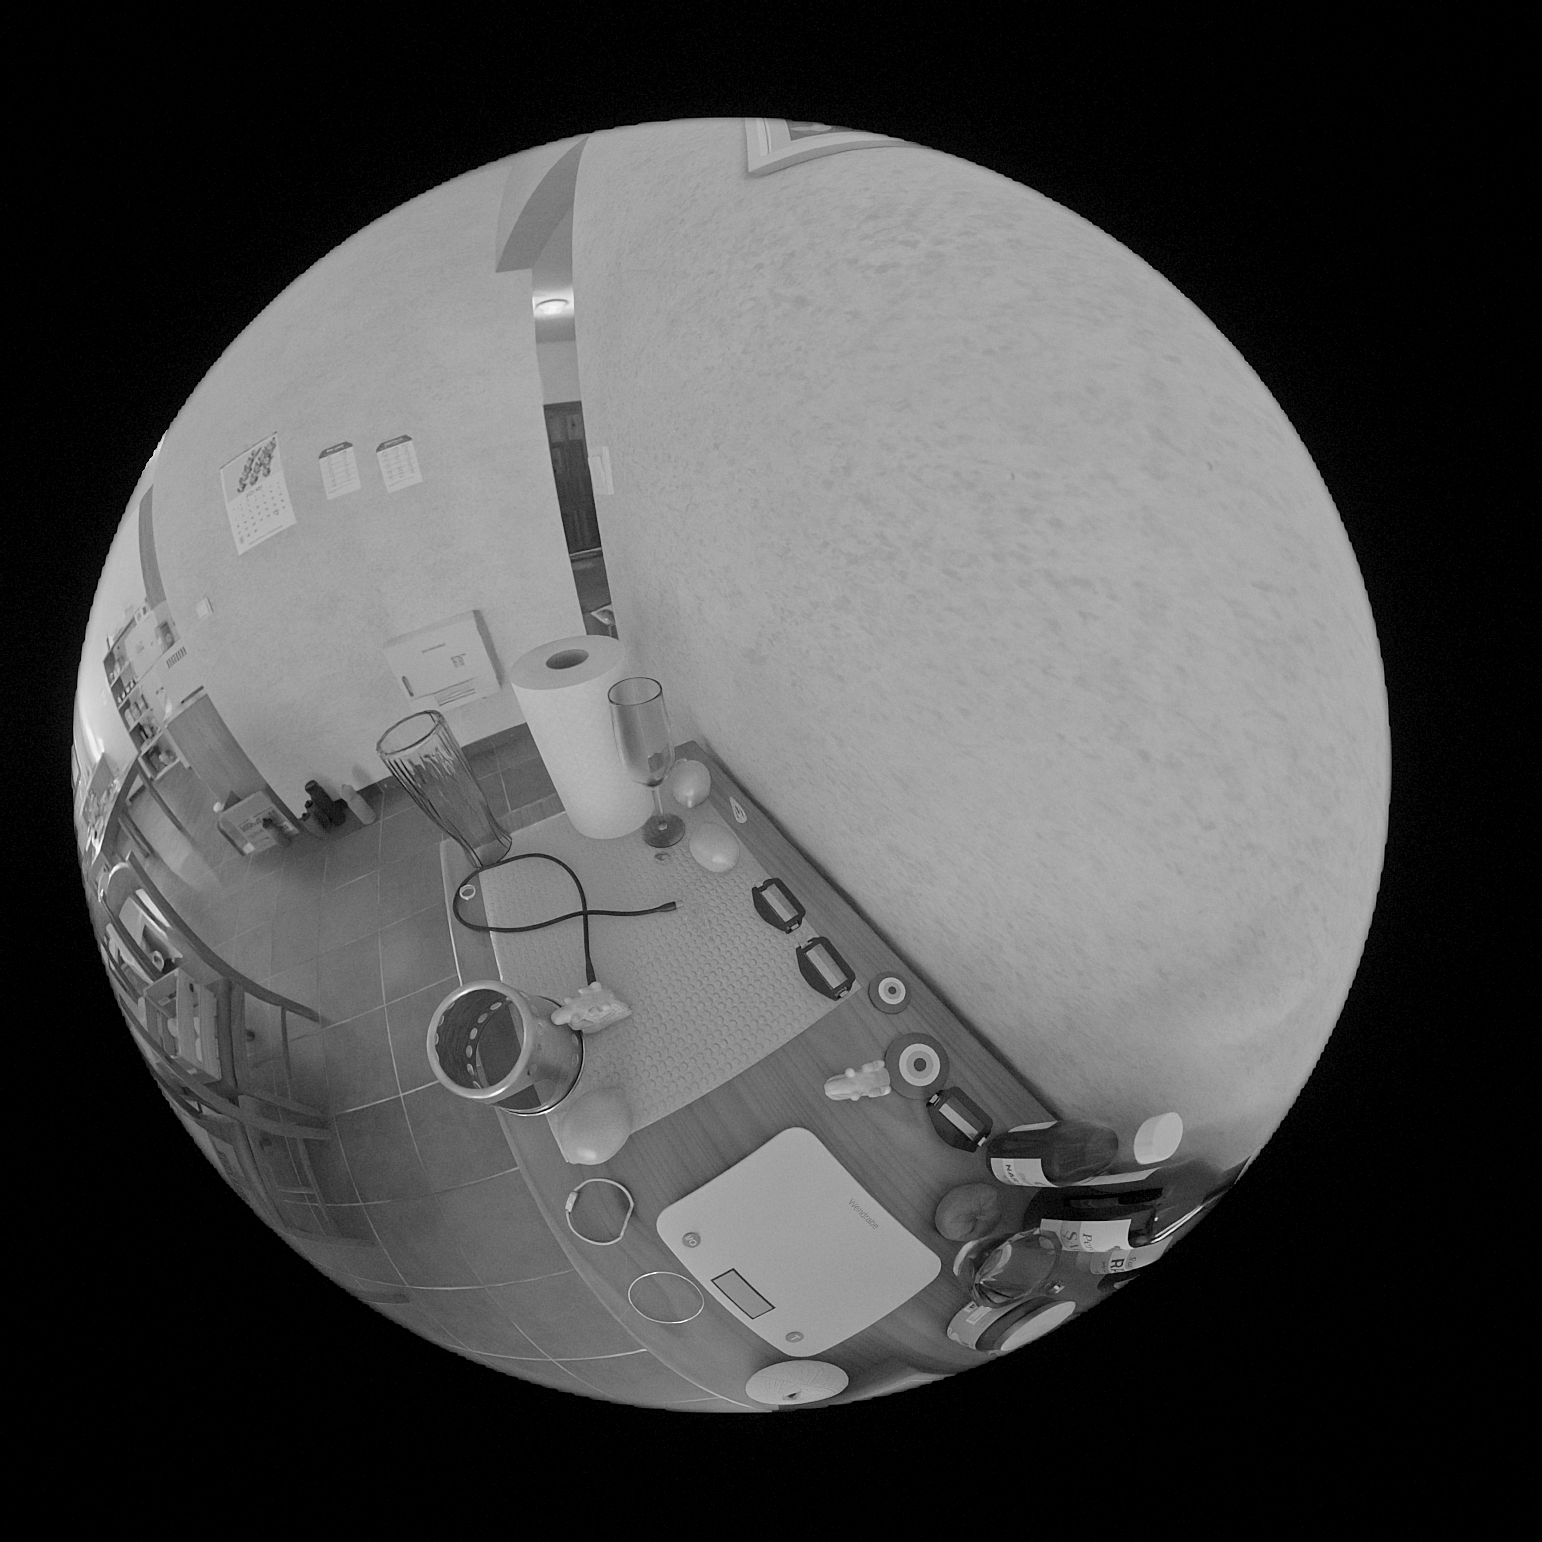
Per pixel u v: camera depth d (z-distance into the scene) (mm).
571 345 3470
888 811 344
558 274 1646
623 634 833
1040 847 223
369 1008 960
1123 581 131
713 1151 255
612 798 456
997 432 145
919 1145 246
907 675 270
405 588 1325
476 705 1811
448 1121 756
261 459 625
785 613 357
